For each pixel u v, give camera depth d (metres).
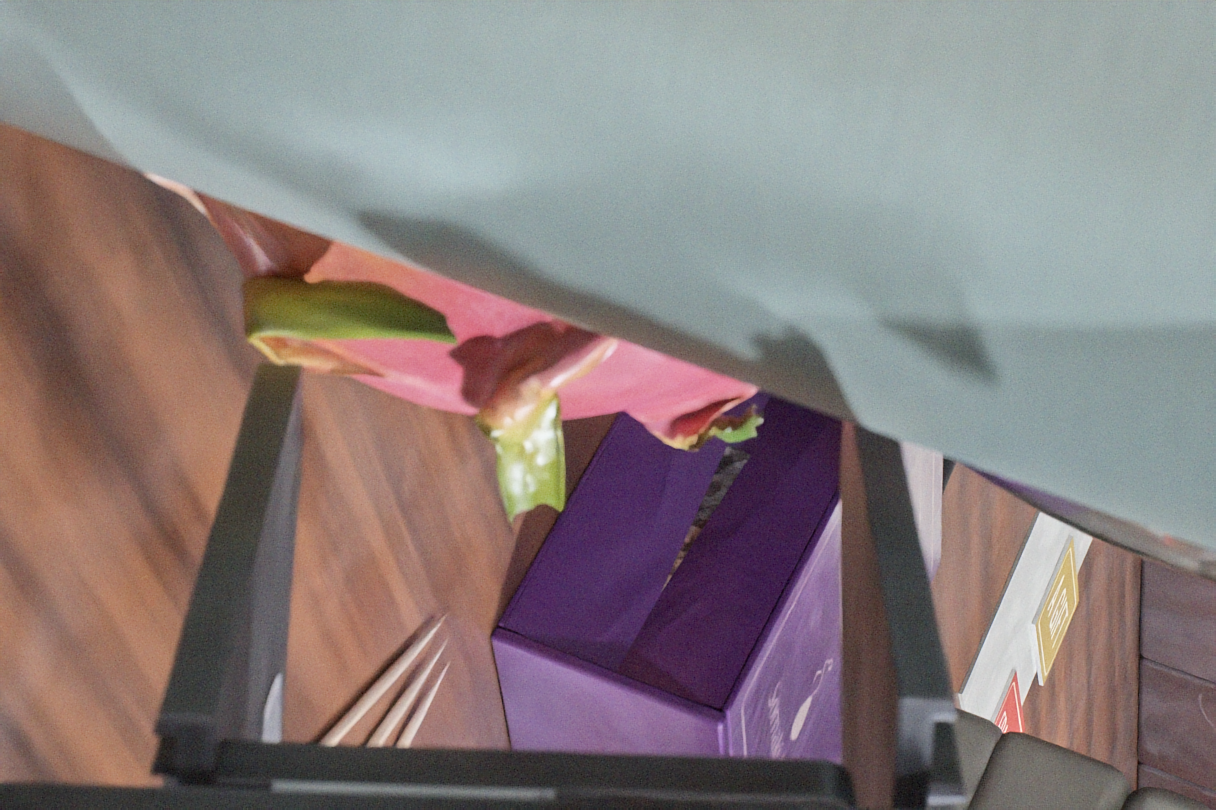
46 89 0.300
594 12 0.267
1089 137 0.253
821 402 0.287
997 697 1.046
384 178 0.286
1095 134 0.253
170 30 0.285
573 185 0.275
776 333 0.277
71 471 0.415
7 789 0.262
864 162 0.261
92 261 0.403
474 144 0.277
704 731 0.573
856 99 0.260
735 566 0.589
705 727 0.571
